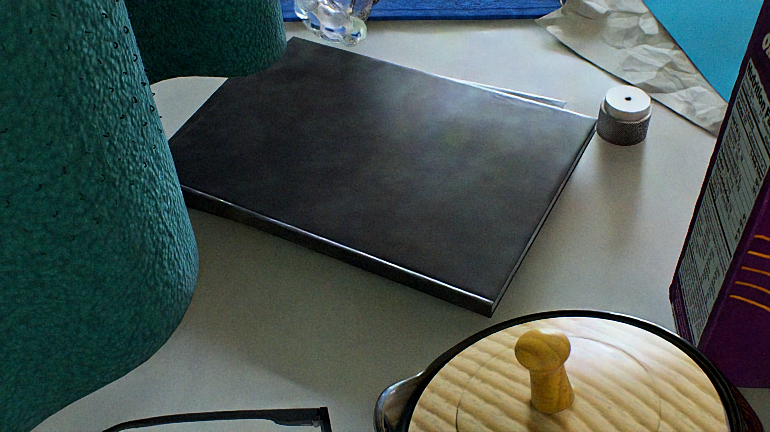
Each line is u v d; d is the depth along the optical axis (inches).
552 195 17.59
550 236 17.70
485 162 18.47
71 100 9.72
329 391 14.98
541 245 17.51
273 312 16.40
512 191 17.73
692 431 8.99
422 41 23.68
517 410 9.53
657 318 15.96
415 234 16.86
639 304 16.23
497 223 17.02
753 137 11.81
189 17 17.10
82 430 14.55
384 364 15.38
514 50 23.16
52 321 10.81
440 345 15.66
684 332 14.97
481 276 15.95
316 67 21.56
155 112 11.91
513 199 17.54
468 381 10.41
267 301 16.62
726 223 12.85
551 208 17.81
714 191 13.53
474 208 17.37
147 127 11.45
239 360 15.56
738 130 12.46
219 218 18.48
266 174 18.43
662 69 22.11
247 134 19.54
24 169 9.47
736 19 23.60
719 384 9.67
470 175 18.16
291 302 16.58
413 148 18.93
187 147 19.25
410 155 18.75
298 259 17.45
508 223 17.00
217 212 18.06
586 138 18.99
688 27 23.43
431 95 20.45
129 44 10.90
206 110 20.91
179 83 22.52
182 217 12.72
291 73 21.39
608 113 19.61
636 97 19.62
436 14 24.47
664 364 9.88
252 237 17.99
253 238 17.97
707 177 13.96
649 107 19.45
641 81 21.71
